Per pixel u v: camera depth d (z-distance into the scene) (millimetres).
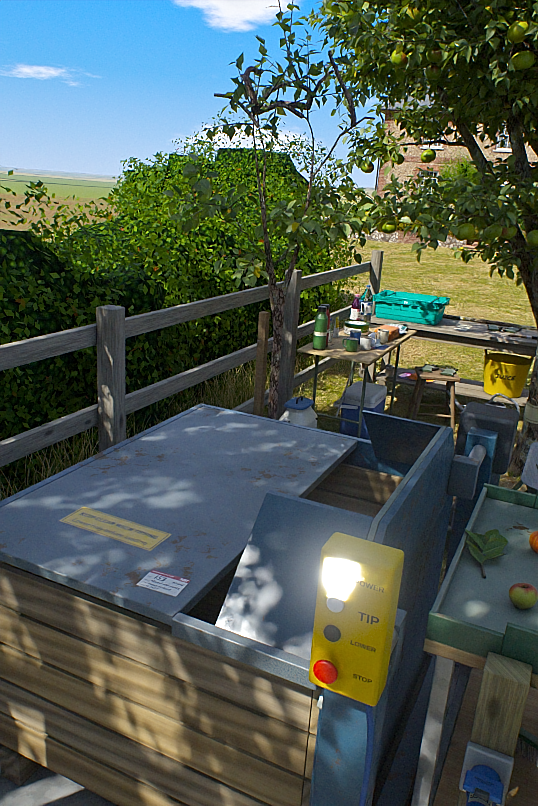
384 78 4517
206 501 1993
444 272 16149
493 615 1538
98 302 3867
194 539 1778
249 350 4300
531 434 4437
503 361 5822
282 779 1528
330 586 1048
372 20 3156
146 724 1683
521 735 1902
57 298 3755
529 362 5645
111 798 1823
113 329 2852
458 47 2978
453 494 2275
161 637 1580
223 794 1626
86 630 1690
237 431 2569
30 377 3579
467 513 2502
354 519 1507
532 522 1997
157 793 1733
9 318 3510
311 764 1479
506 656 1410
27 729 1911
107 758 1786
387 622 1025
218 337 5632
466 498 2259
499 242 3844
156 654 1602
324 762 1232
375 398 4920
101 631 1667
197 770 1657
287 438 2531
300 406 4231
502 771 1377
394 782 1994
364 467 2577
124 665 1662
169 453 2322
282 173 9180
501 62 3116
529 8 3133
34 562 1626
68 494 1980
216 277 5438
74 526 1803
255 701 1503
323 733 1215
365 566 1012
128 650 1642
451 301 11639
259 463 2288
